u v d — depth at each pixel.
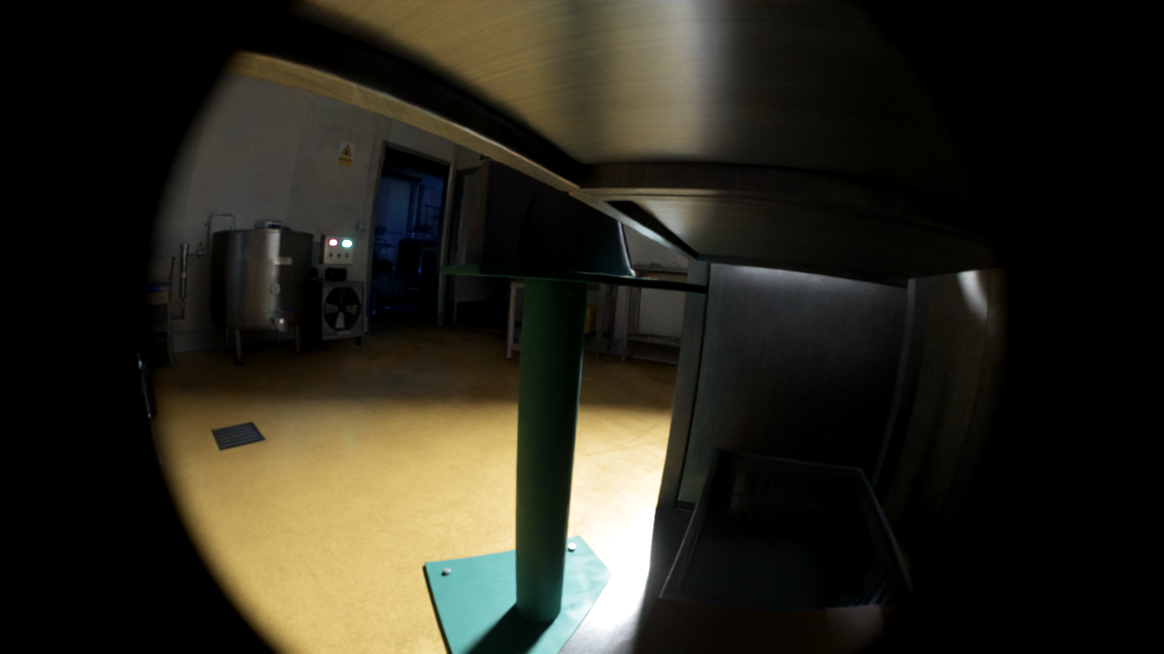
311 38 0.061
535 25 0.077
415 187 9.469
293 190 2.842
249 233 1.854
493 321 5.895
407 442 1.449
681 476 0.729
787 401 0.740
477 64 0.098
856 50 0.056
